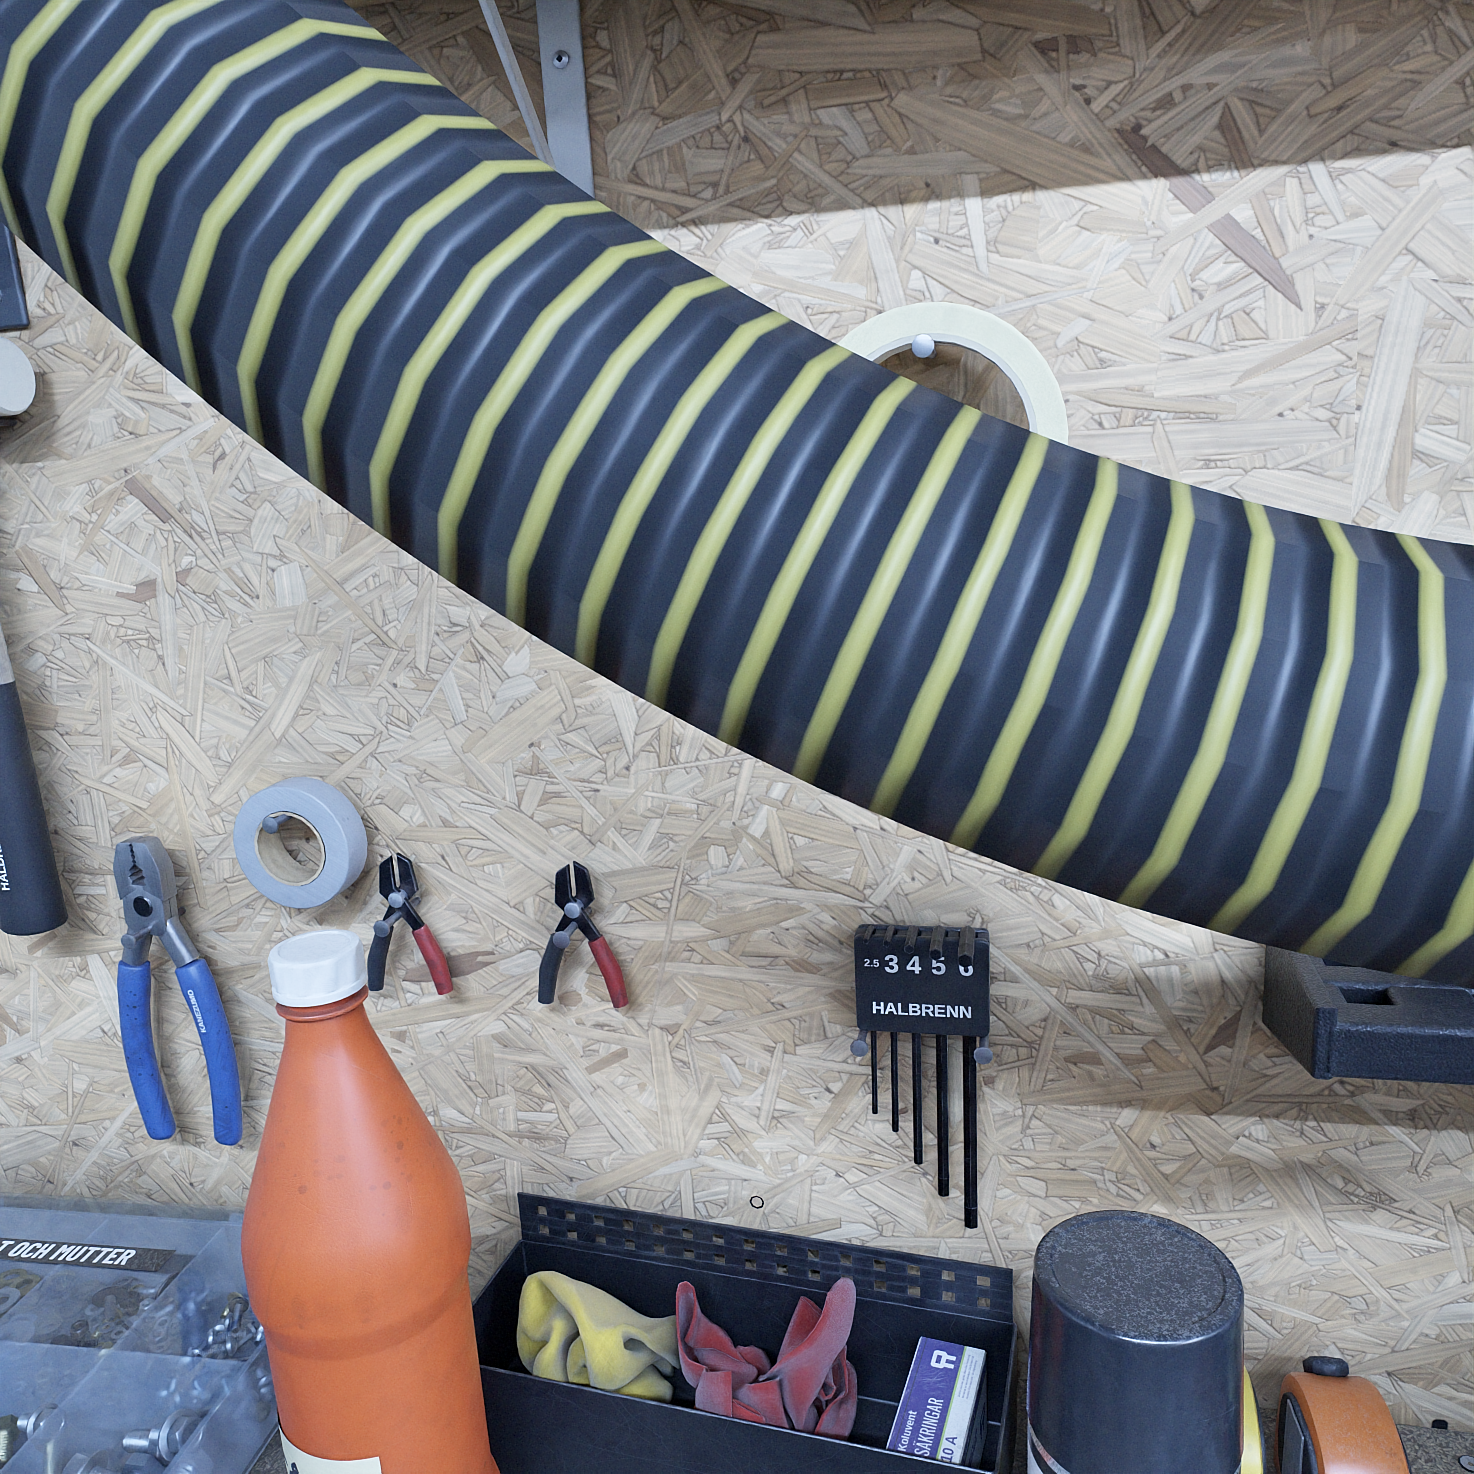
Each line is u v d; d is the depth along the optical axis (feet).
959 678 0.614
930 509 0.619
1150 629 0.600
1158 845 0.624
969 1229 1.875
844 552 0.620
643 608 0.654
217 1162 2.188
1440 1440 1.741
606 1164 1.998
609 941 1.892
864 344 1.464
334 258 0.641
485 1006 1.974
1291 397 1.486
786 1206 1.940
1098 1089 1.769
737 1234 1.870
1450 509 1.477
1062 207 1.490
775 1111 1.900
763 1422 1.616
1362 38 1.378
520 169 0.689
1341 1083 1.685
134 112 0.644
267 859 1.898
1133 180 1.465
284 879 1.888
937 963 1.710
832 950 1.810
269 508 1.837
